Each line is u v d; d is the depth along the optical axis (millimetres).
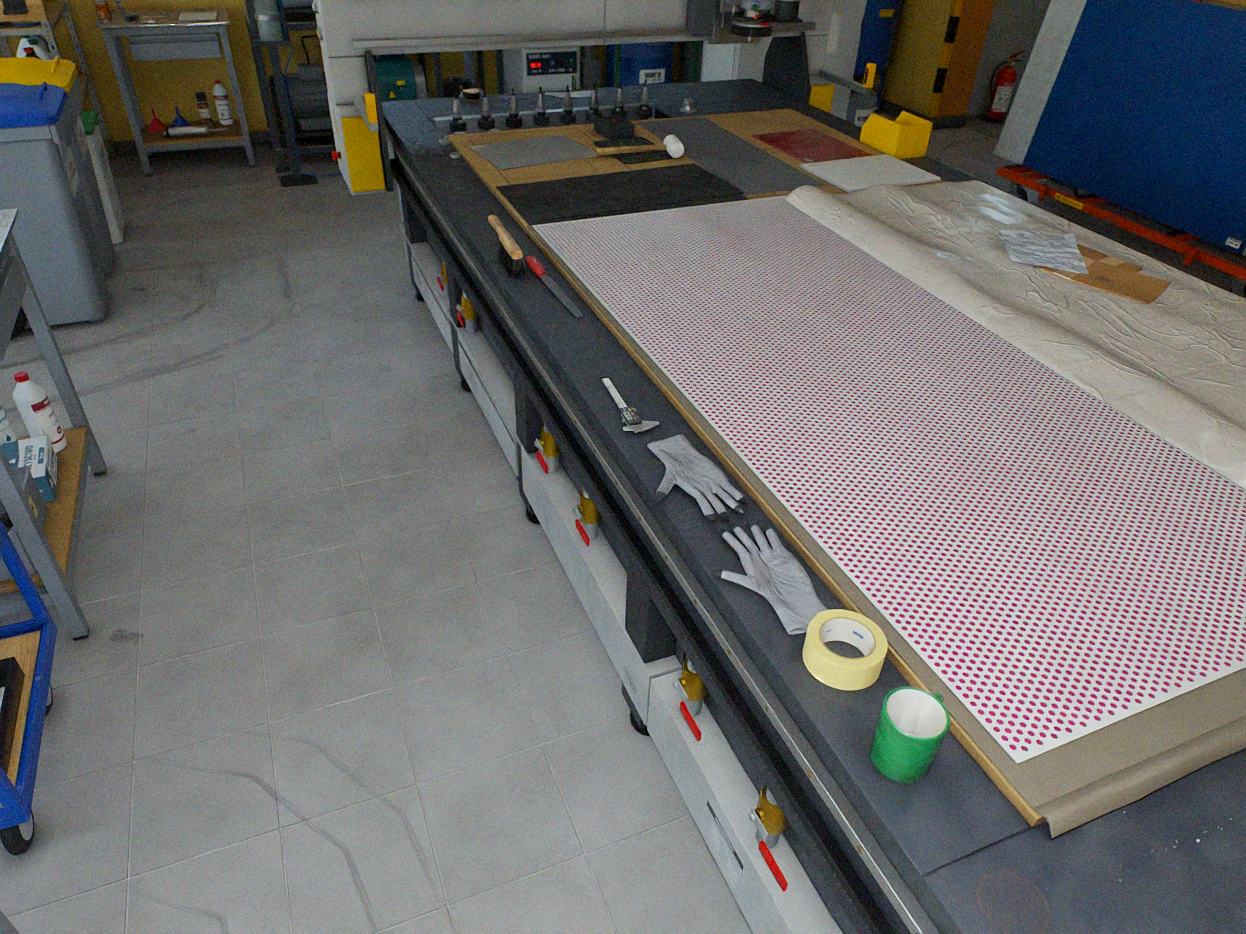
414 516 2800
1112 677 1225
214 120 5744
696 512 1524
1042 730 1145
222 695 2201
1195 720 1169
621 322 2073
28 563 2227
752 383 1858
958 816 1060
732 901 1814
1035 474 1618
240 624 2398
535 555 2667
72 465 2635
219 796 1972
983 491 1570
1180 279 2424
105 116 5543
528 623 2436
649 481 1593
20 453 2526
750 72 4782
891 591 1350
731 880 1693
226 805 1955
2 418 2600
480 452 3102
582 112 3670
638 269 2332
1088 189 4941
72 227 3531
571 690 2249
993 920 958
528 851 1889
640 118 3737
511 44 3522
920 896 1045
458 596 2513
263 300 4038
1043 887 990
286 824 1922
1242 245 4224
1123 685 1214
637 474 1612
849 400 1813
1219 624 1315
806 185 2822
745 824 1633
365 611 2453
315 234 4713
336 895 1798
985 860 1014
